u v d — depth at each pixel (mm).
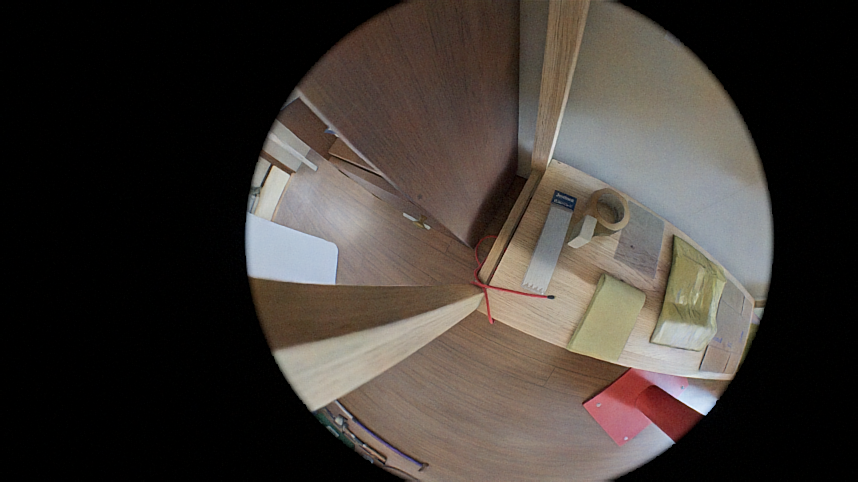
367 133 104
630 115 252
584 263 406
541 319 380
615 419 425
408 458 353
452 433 444
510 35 164
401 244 642
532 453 407
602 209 436
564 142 425
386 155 137
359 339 53
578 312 380
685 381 426
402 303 114
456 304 199
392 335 81
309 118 182
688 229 416
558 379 510
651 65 135
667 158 281
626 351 347
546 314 382
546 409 477
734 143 124
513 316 383
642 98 202
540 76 265
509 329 563
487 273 427
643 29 85
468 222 433
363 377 58
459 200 336
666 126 219
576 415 460
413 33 69
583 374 509
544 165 456
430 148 192
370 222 670
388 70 81
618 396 459
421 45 86
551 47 156
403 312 102
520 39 193
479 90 206
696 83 105
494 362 535
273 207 787
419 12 54
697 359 306
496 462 391
